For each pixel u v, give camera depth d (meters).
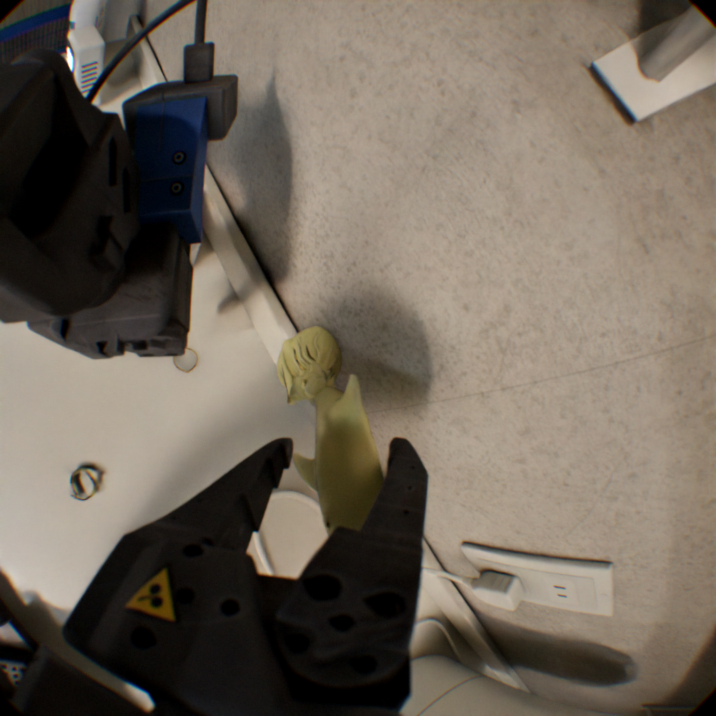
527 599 0.176
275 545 0.224
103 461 0.172
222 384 0.235
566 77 0.055
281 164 0.164
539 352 0.111
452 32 0.068
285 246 0.200
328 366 0.176
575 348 0.099
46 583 0.114
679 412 0.073
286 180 0.168
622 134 0.054
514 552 0.171
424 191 0.115
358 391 0.111
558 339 0.103
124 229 0.078
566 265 0.089
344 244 0.161
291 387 0.175
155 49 0.202
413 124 0.101
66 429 0.161
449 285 0.129
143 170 0.083
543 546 0.152
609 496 0.108
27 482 0.132
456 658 0.282
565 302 0.095
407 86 0.093
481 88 0.076
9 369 0.140
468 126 0.088
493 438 0.148
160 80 0.203
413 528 0.067
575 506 0.125
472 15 0.059
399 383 0.182
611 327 0.086
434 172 0.107
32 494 0.132
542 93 0.064
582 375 0.101
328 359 0.177
